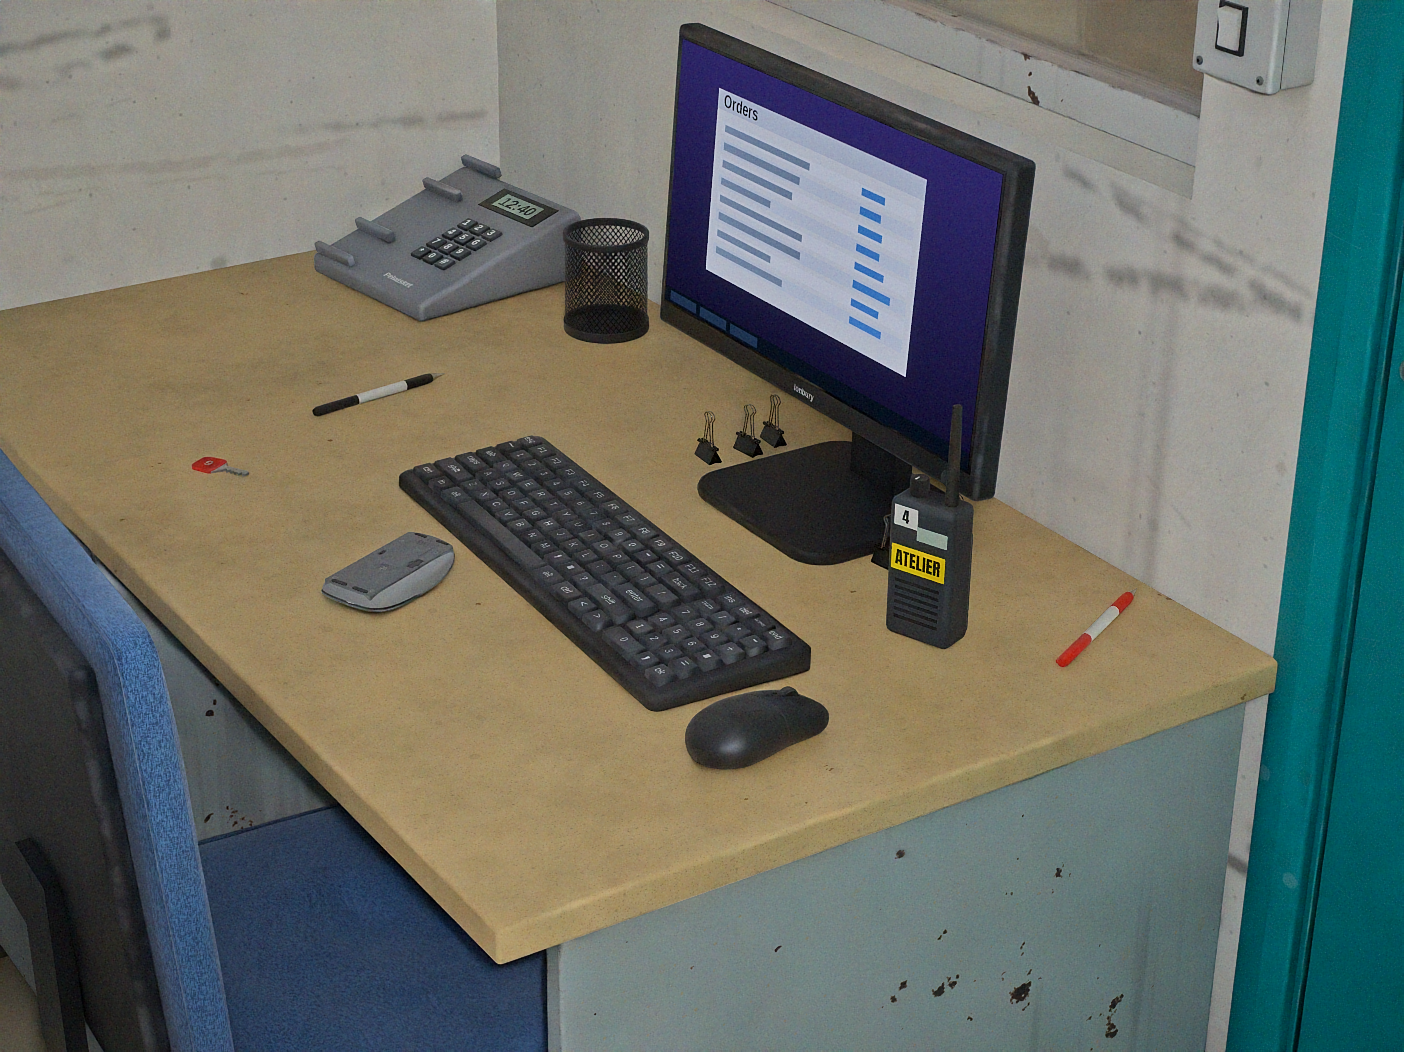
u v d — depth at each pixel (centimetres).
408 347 247.6
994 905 188.0
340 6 265.5
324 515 214.3
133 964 172.9
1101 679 190.9
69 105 253.7
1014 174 184.6
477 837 170.9
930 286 194.4
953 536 190.3
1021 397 214.8
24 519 177.5
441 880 167.1
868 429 204.1
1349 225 177.6
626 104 257.4
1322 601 188.5
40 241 257.3
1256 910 202.3
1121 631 197.6
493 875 166.9
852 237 201.6
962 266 190.8
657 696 185.3
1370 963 195.1
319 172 271.2
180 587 202.5
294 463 223.5
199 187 264.4
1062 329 208.3
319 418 232.2
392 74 271.6
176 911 171.1
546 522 208.5
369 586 198.3
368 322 253.3
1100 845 192.0
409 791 175.9
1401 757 187.4
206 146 263.2
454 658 192.7
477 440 228.3
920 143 192.6
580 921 164.9
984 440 192.7
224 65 260.9
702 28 215.9
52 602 172.0
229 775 239.4
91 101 254.7
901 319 198.1
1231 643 196.1
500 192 267.1
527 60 272.3
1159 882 197.5
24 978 270.4
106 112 256.0
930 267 194.0
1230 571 198.0
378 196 276.1
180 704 233.6
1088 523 211.1
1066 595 202.9
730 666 188.6
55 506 219.3
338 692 187.9
